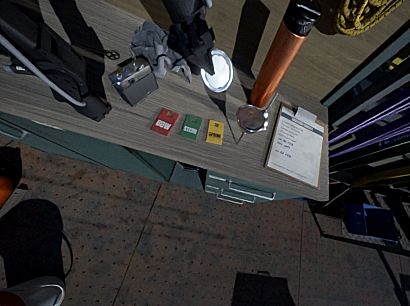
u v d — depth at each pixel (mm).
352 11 303
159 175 790
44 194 867
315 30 372
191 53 208
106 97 338
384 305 1330
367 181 910
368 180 903
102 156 615
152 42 386
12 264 758
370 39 367
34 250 794
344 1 282
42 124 377
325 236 1304
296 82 514
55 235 833
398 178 829
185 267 972
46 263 793
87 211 903
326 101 544
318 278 1219
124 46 387
